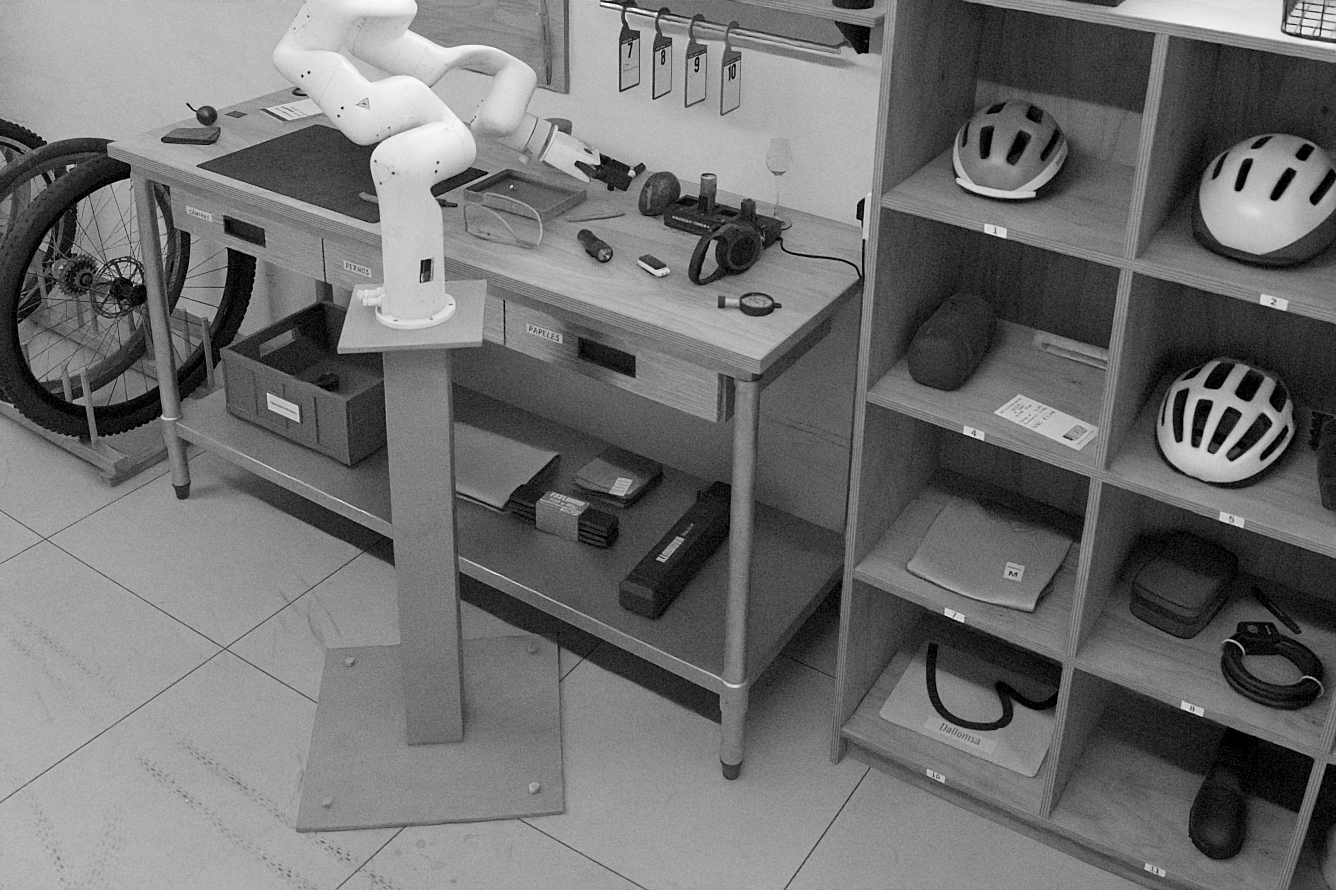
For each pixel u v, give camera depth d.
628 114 2.802
